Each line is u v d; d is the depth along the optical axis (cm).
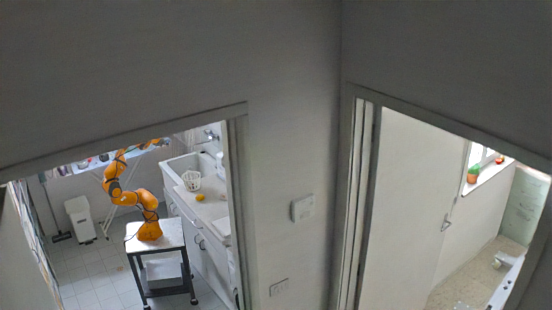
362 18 160.4
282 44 157.6
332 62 175.7
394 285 258.6
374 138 192.2
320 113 182.0
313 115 180.0
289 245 201.3
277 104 166.6
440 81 138.0
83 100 120.4
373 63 163.0
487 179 319.3
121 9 117.2
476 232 356.8
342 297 230.6
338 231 212.3
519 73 110.6
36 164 115.8
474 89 126.9
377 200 206.2
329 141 191.6
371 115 186.9
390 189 210.4
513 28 107.6
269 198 182.2
